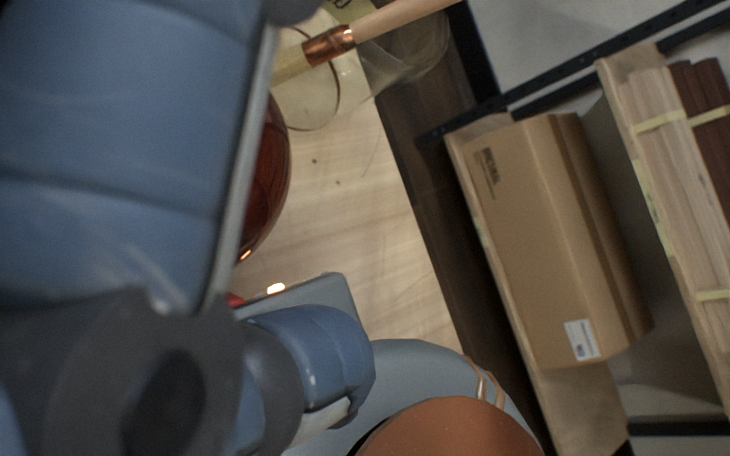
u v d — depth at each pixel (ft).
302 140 1.073
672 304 5.539
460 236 5.777
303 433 0.257
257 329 0.249
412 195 5.515
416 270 1.163
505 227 5.291
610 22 5.415
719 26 4.756
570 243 4.955
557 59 5.822
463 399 0.652
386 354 0.665
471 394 0.715
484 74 6.353
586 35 5.585
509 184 5.182
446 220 5.713
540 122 5.158
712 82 4.400
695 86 4.492
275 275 0.967
